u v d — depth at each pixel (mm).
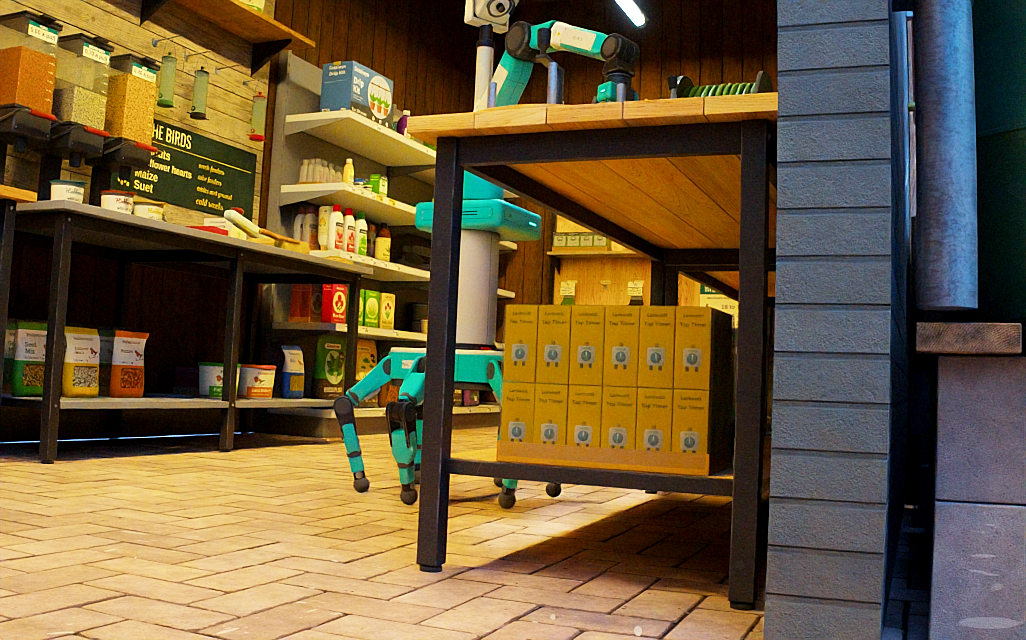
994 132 1370
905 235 2346
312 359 5498
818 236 1310
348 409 2751
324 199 5333
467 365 2673
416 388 2560
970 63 1289
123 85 3804
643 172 1993
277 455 3836
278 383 5208
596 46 2481
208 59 4691
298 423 4969
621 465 1622
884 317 1267
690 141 1596
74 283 3977
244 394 4303
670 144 1608
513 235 2881
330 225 5071
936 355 1393
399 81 6454
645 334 1633
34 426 3782
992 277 1400
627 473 1598
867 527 1250
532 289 7088
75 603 1325
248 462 3479
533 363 1705
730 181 2039
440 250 1746
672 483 1567
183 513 2211
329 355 5124
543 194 2170
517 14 7345
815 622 1263
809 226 1316
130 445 3894
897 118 1669
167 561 1663
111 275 4166
